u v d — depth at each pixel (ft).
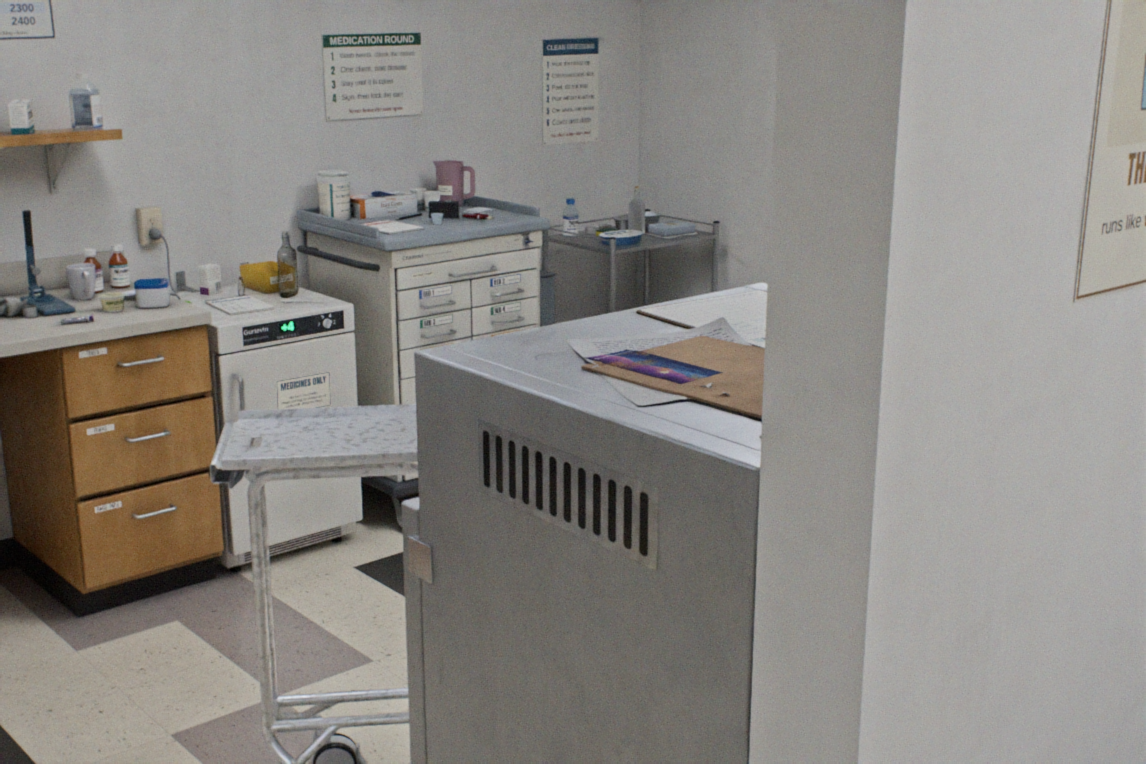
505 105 18.068
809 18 3.501
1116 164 4.043
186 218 15.540
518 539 5.193
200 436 14.011
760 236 18.290
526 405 5.004
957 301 3.677
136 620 13.803
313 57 16.138
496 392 5.131
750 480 4.207
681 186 19.238
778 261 3.724
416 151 17.326
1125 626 4.730
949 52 3.425
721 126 18.469
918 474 3.731
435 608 5.735
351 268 15.743
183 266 15.637
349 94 16.519
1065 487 4.264
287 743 11.570
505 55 17.901
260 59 15.716
